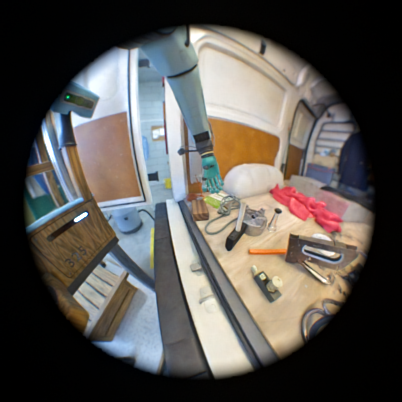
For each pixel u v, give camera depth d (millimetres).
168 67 95
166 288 243
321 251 219
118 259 306
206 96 506
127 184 582
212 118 570
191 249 358
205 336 125
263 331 101
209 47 277
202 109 222
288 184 996
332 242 130
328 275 147
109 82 284
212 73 412
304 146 1161
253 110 651
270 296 150
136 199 648
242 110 625
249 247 306
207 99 517
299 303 124
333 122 618
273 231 357
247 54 307
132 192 615
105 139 420
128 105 372
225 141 673
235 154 746
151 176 670
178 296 224
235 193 675
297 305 122
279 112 713
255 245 310
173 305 201
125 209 1012
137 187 610
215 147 667
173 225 487
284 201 572
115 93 332
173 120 473
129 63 246
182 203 640
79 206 182
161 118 2354
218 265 270
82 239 175
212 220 440
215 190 418
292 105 642
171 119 467
